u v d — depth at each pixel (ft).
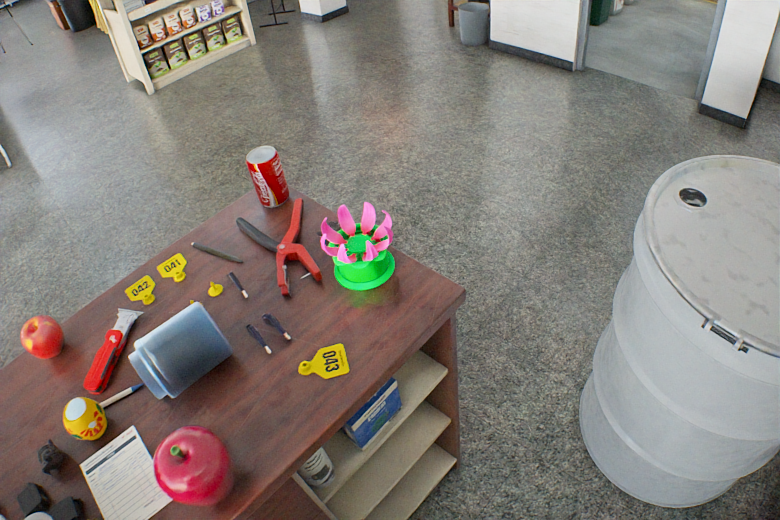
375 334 2.488
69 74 14.024
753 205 3.407
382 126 9.719
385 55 12.439
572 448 4.755
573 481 4.482
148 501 1.793
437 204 7.834
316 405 2.186
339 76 11.636
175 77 12.350
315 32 14.196
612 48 12.349
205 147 9.581
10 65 16.075
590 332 5.856
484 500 4.408
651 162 8.438
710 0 15.975
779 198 3.451
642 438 3.717
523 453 4.760
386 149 9.088
